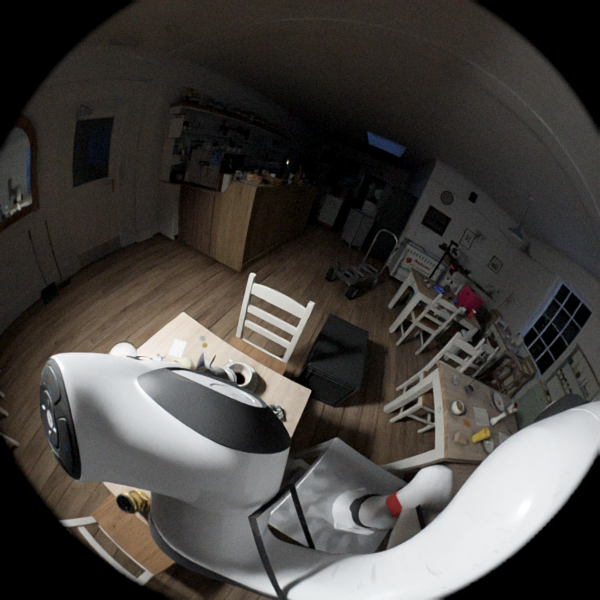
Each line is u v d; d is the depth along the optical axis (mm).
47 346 584
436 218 3442
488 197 2610
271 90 2237
